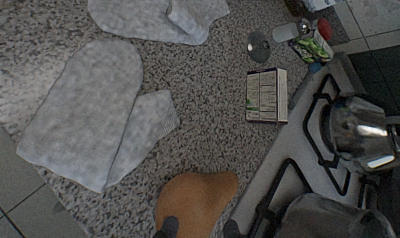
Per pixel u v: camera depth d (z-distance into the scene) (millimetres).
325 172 480
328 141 515
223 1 391
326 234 265
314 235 270
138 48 275
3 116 185
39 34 216
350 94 499
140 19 282
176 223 193
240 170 324
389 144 407
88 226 201
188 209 206
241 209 320
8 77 193
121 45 258
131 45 265
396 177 608
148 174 244
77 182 204
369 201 564
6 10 205
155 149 256
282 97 328
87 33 243
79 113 208
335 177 500
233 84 361
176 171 264
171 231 180
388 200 491
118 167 221
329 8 576
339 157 449
